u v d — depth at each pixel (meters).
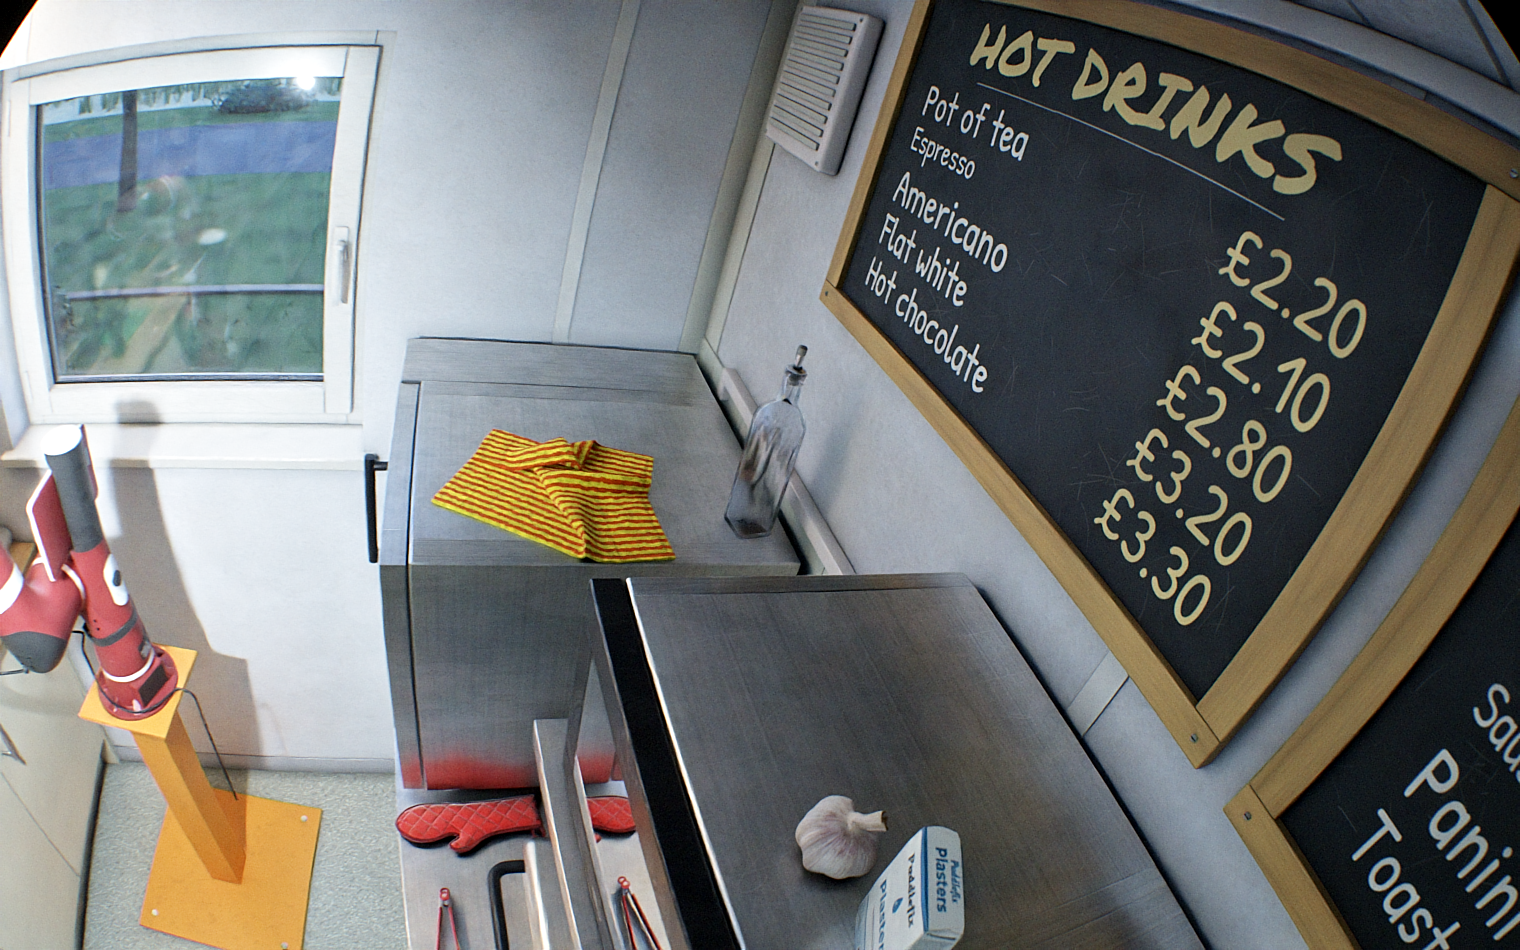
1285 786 0.435
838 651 0.659
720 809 0.503
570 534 1.041
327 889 1.790
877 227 0.977
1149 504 0.587
